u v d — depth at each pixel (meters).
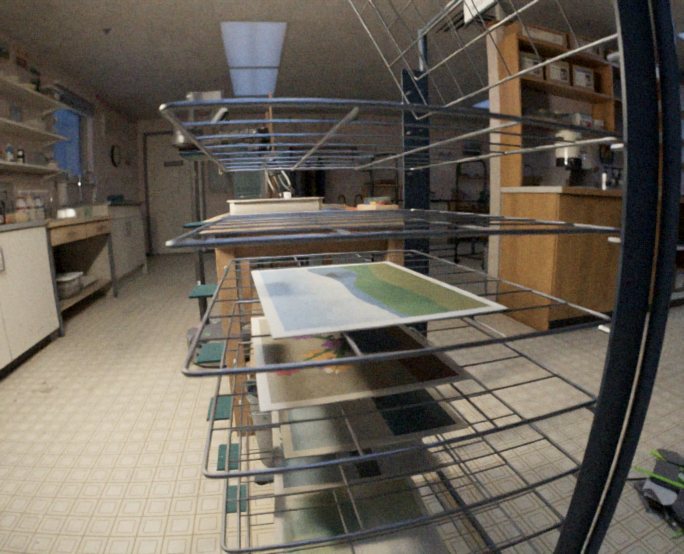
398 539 0.575
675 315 2.435
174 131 1.749
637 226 0.364
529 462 1.107
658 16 0.312
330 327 0.401
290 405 0.443
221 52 3.355
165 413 1.429
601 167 2.799
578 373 1.694
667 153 0.344
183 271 4.651
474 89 4.833
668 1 0.300
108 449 1.156
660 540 0.698
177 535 0.830
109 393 1.554
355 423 0.586
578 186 2.137
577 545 0.463
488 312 0.446
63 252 3.208
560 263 2.137
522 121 0.324
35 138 2.649
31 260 1.873
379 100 5.594
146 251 6.164
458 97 5.299
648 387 0.391
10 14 1.815
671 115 0.331
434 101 5.597
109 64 3.191
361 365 0.555
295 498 0.680
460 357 1.980
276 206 1.217
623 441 0.421
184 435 1.289
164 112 0.260
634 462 1.016
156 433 1.286
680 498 0.729
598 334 2.185
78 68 3.111
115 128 4.732
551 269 2.165
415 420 0.589
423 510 0.641
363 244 1.294
